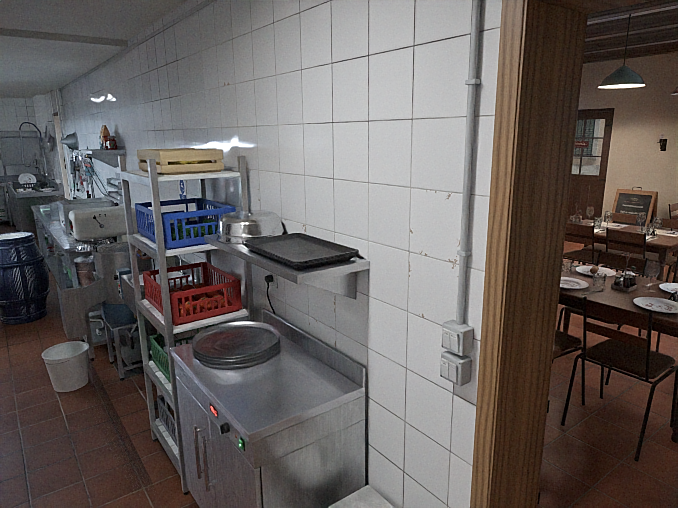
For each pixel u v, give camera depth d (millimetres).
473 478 1429
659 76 6998
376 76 1521
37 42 3508
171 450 2587
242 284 2633
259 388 1793
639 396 3314
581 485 2489
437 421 1535
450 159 1332
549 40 1150
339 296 1881
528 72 1125
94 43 3595
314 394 1747
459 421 1457
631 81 4255
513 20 1106
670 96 6926
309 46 1789
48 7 2756
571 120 1273
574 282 3367
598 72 7665
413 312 1549
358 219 1708
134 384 3556
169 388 2482
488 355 1313
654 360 2815
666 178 7123
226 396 1741
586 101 7882
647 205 7024
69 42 3523
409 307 1561
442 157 1354
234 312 2482
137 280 2641
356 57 1585
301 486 1695
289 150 2018
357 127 1635
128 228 2562
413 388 1606
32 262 4663
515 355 1327
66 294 3335
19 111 10115
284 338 2230
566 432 2928
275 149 2113
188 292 2306
